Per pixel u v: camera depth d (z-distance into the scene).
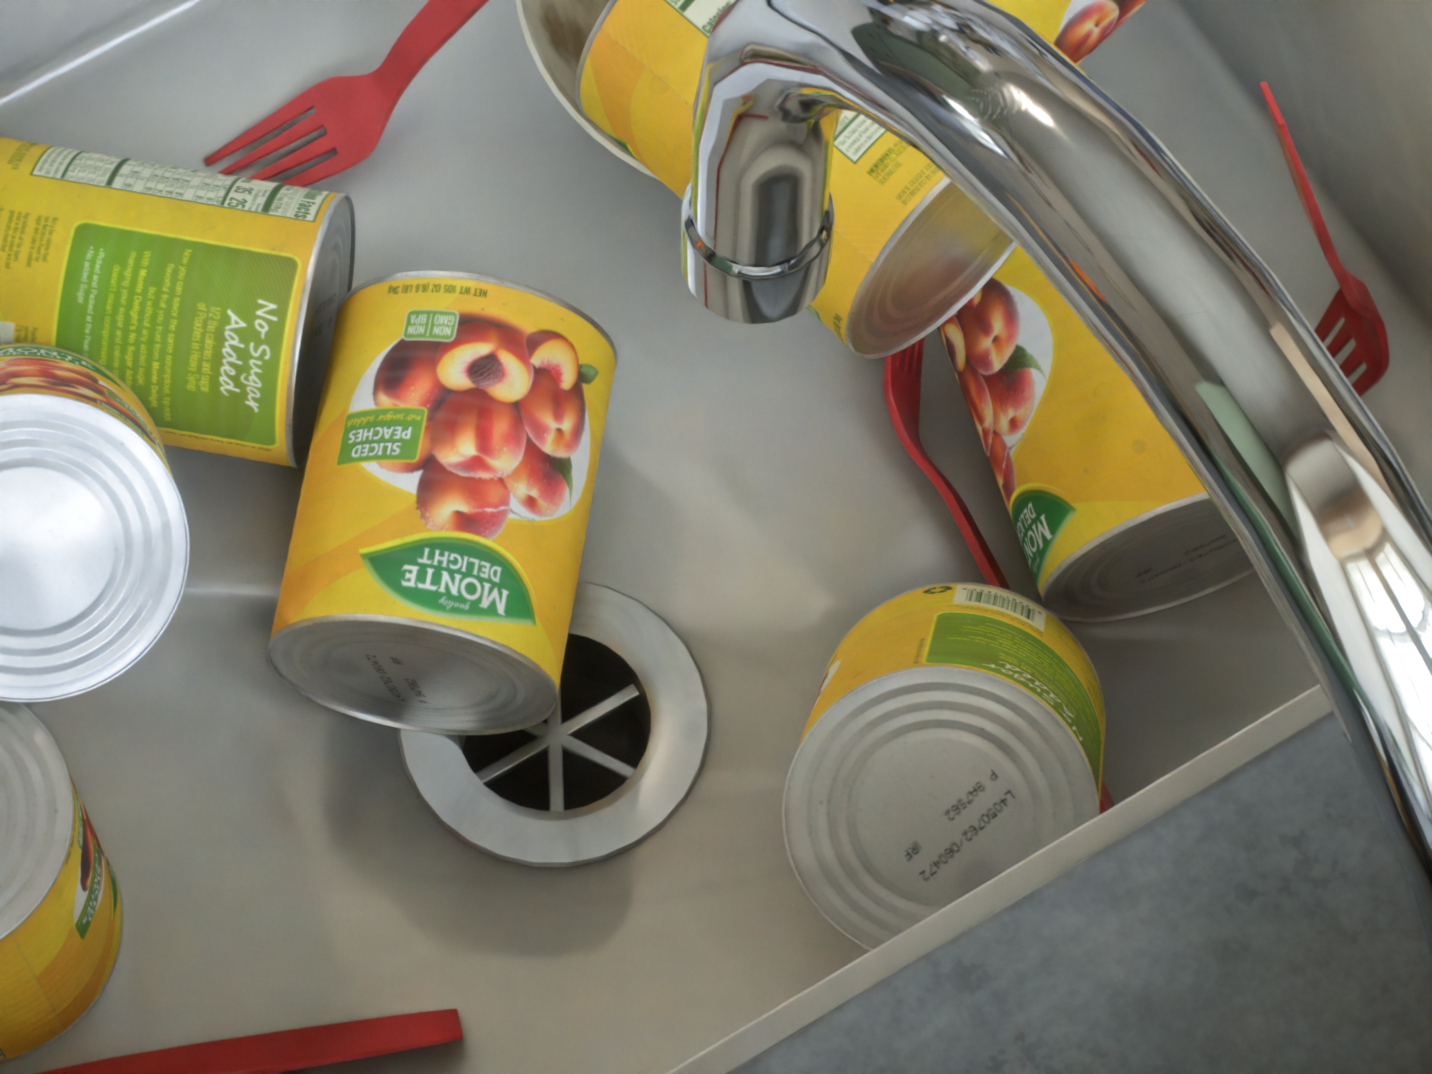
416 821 1.106
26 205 1.092
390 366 1.078
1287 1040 0.811
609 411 1.153
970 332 1.104
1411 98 1.099
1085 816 0.995
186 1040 1.081
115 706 1.117
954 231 1.054
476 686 1.078
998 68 0.553
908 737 0.996
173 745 1.113
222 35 1.197
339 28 1.199
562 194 1.179
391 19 1.200
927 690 0.994
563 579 1.077
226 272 1.086
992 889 0.865
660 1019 1.086
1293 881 0.823
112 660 1.005
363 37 1.198
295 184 1.173
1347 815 0.829
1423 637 0.524
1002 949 0.817
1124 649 1.128
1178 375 0.530
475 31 1.199
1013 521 1.104
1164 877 0.823
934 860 1.001
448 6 1.146
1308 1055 0.810
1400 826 0.537
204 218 1.093
